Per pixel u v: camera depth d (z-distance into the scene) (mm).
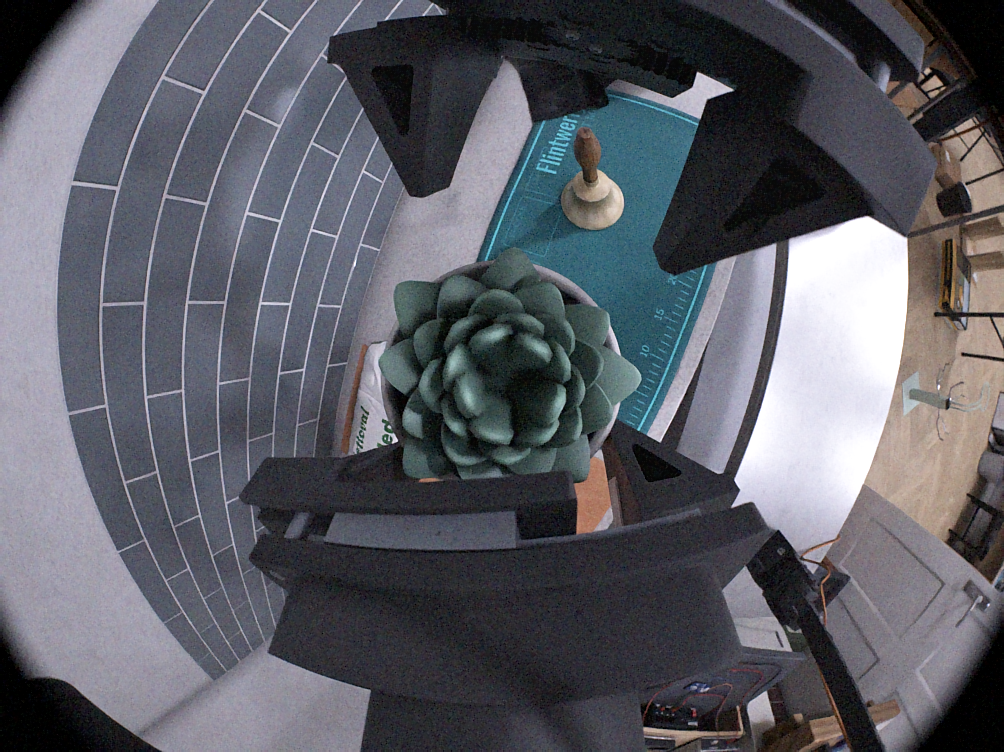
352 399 511
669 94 58
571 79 308
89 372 113
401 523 56
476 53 54
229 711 221
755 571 371
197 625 253
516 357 76
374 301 473
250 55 122
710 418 903
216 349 259
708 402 901
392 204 430
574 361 85
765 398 397
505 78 358
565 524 58
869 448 313
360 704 414
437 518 56
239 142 176
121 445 156
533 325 72
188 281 199
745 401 855
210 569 294
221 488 309
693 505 69
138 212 118
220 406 285
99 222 86
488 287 92
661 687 423
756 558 392
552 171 363
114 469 146
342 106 253
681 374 353
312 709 345
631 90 308
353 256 412
